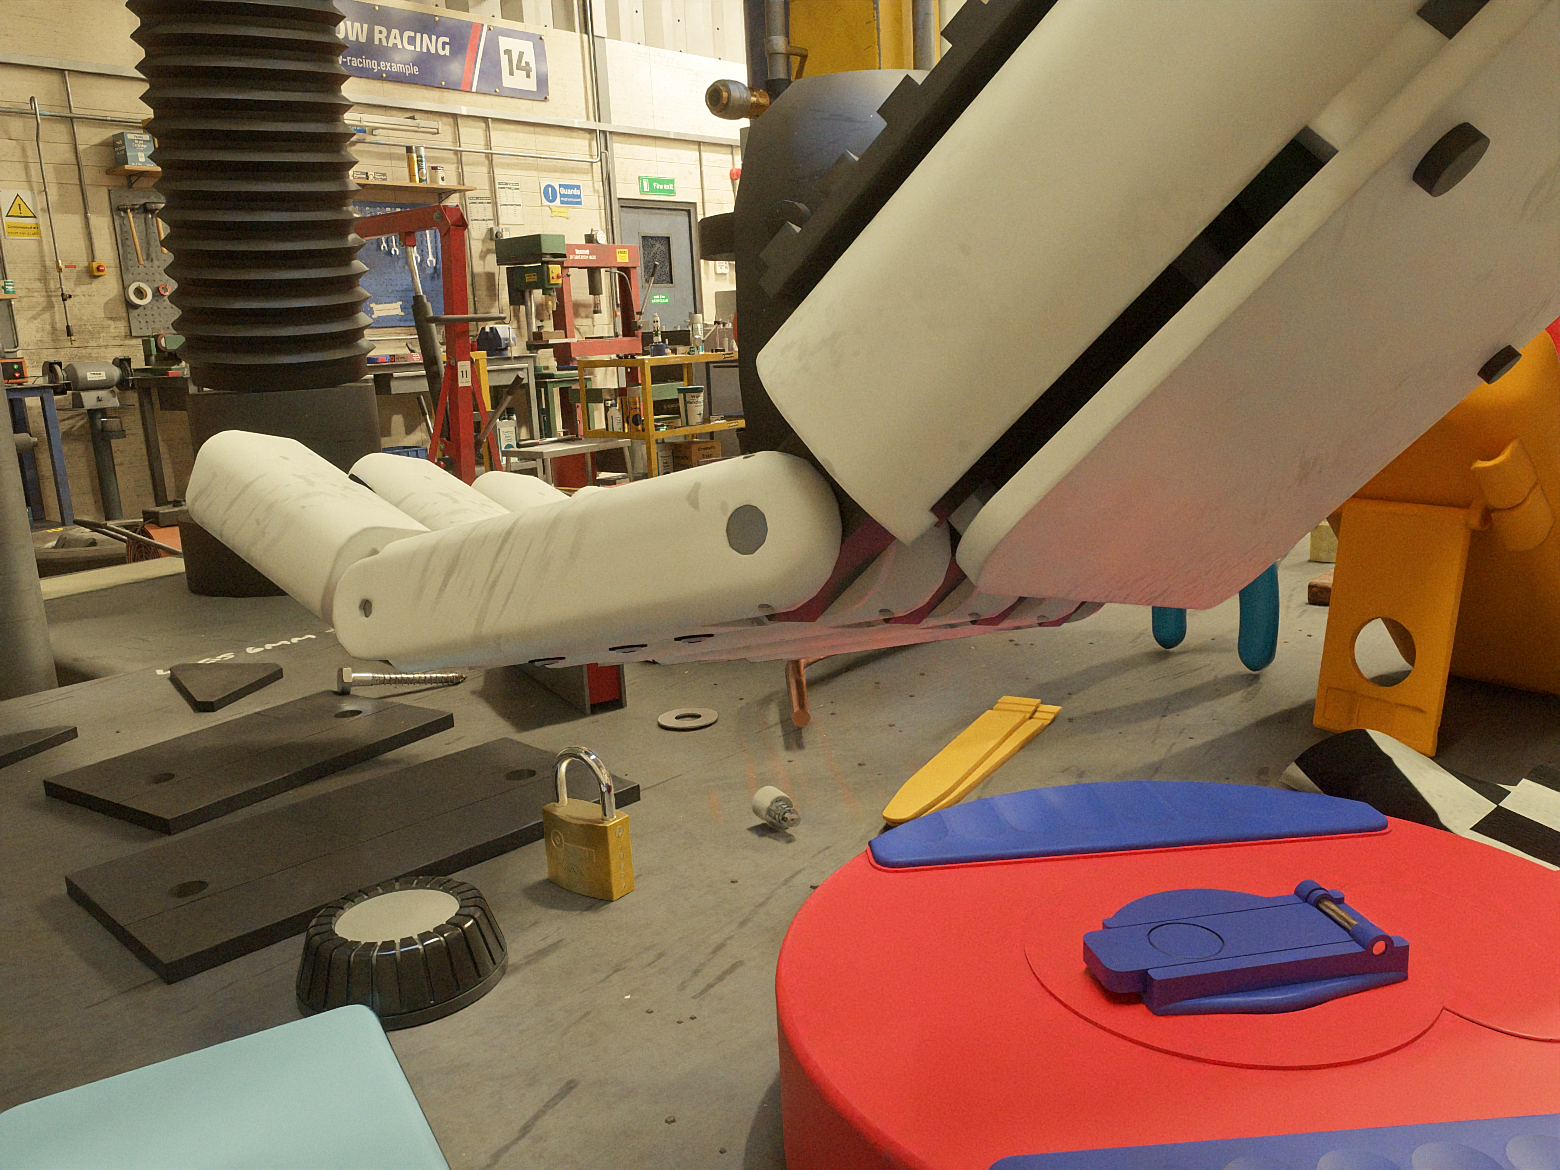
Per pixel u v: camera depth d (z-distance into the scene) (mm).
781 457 95
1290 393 95
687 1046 266
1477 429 370
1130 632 587
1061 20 82
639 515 101
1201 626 591
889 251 87
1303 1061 190
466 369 5031
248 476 131
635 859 362
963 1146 176
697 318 6650
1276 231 74
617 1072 258
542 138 9002
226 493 132
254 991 298
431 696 539
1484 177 83
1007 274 82
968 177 84
